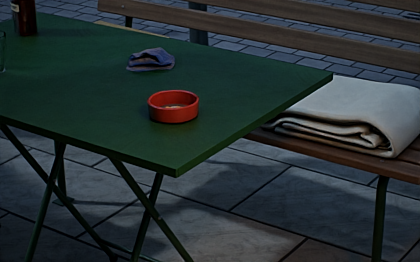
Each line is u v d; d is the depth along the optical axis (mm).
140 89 2043
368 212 2948
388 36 2559
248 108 1925
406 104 2372
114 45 2333
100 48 2314
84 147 1800
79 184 3187
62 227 2915
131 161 1733
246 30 2832
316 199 3042
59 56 2267
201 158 1732
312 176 3197
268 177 3198
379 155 2274
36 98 2011
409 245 2750
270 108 1922
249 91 2014
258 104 1944
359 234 2822
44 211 2374
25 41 2389
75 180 3216
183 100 1936
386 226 2861
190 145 1763
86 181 3207
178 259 2723
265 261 2699
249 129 1854
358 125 2295
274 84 2049
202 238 2832
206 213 2977
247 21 2825
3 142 3529
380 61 2585
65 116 1912
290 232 2853
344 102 2403
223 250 2763
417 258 2681
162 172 1694
